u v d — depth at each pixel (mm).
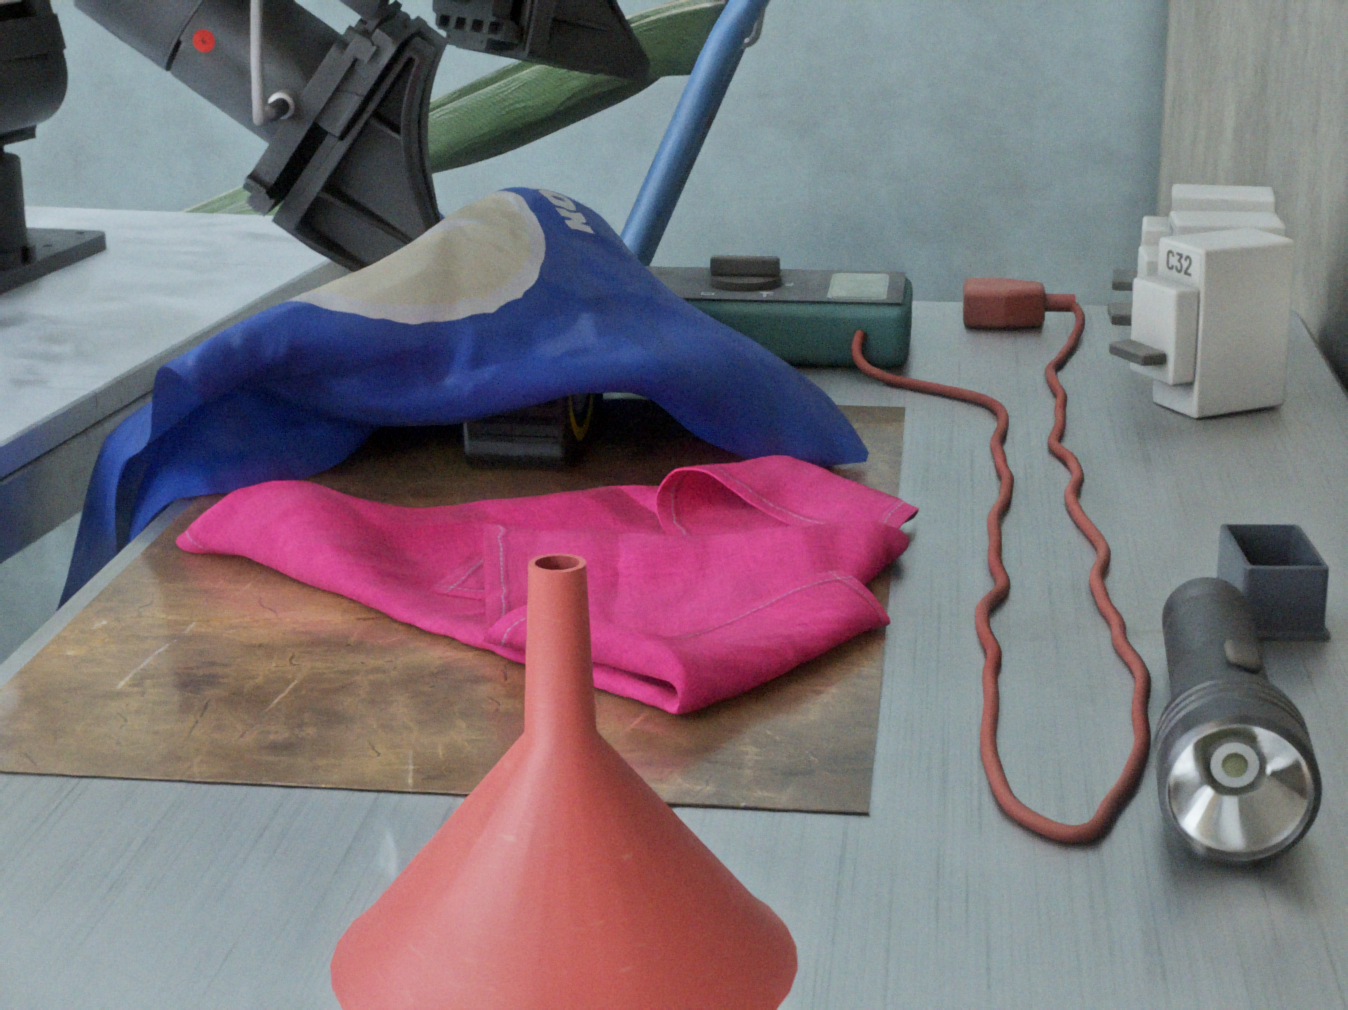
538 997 549
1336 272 1251
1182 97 2122
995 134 2352
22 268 1292
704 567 853
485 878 563
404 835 665
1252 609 807
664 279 1213
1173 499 963
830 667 783
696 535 875
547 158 2415
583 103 2052
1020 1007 572
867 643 804
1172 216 1136
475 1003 551
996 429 1047
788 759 711
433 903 570
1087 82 2325
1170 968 590
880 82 2350
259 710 750
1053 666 787
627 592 841
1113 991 579
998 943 603
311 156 1026
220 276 1314
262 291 1276
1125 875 639
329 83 964
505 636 766
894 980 585
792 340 1167
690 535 876
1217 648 710
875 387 1136
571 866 560
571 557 569
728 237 2418
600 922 556
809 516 913
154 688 768
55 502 1050
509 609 824
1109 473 998
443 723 739
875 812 678
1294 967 590
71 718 744
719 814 677
